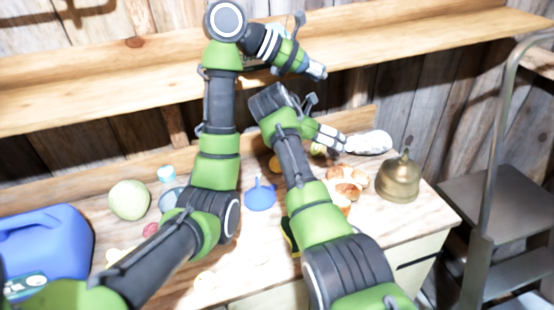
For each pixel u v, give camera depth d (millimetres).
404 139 1393
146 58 750
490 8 964
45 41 751
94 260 766
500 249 1493
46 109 627
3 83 688
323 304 369
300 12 584
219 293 689
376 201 864
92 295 298
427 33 835
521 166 1292
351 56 748
